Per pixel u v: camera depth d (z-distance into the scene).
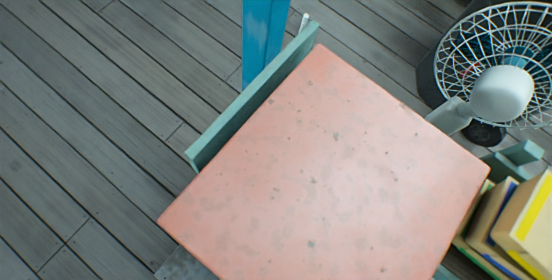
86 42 1.957
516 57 0.729
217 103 1.902
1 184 1.646
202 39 2.034
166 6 2.092
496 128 1.745
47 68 1.877
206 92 1.918
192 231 0.424
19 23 1.958
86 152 1.740
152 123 1.827
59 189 1.665
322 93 0.507
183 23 2.061
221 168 0.455
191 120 1.853
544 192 0.405
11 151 1.705
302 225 0.439
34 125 1.760
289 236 0.433
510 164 0.519
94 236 1.606
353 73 0.524
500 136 1.758
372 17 2.213
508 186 0.460
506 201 0.452
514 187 0.460
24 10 1.993
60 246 1.577
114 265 1.572
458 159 0.492
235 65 1.994
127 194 1.689
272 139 0.475
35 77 1.853
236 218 0.435
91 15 2.023
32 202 1.632
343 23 2.174
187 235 0.422
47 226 1.605
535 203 0.399
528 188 0.423
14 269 1.526
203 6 2.118
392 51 2.145
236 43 2.046
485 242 0.430
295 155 0.471
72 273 1.544
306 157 0.471
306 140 0.480
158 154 1.773
